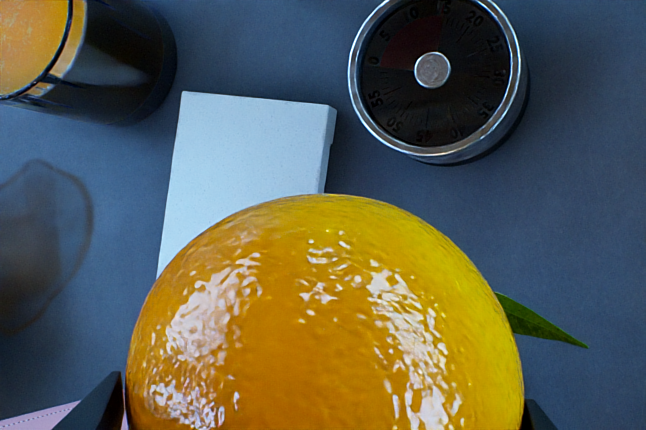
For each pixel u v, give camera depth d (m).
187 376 0.144
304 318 0.139
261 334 0.139
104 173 0.448
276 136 0.406
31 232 0.459
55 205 0.456
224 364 0.140
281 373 0.137
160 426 0.148
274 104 0.407
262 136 0.408
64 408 0.376
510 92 0.347
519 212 0.384
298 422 0.135
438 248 0.157
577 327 0.375
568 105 0.380
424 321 0.143
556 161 0.380
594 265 0.374
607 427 0.370
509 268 0.385
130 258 0.441
